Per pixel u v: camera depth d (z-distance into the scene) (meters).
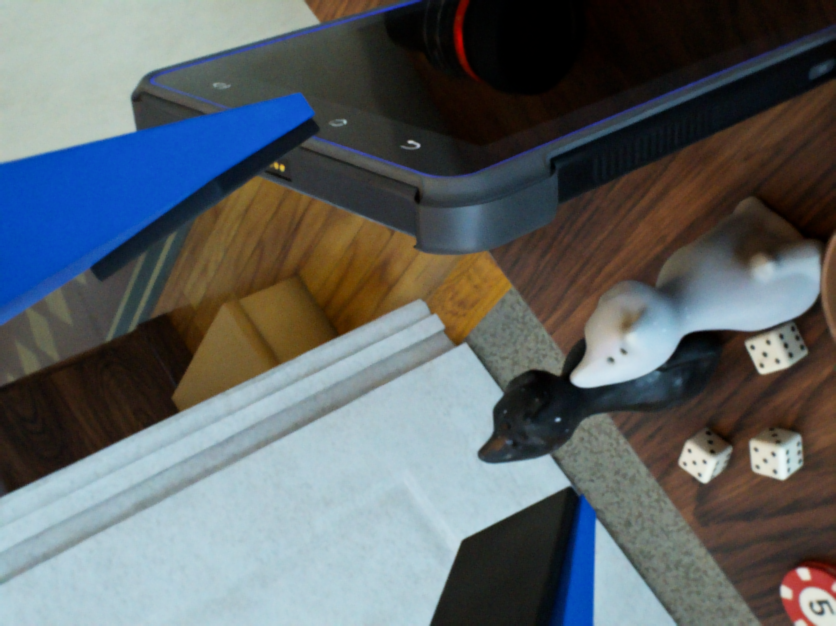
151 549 1.582
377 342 1.925
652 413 0.559
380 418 1.817
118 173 0.100
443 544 1.751
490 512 1.801
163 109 0.339
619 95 0.312
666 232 0.513
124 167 0.101
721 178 0.481
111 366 2.670
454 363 1.922
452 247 0.269
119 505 1.641
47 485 1.617
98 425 2.591
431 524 1.761
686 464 0.532
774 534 0.529
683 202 0.500
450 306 1.961
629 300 0.410
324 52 0.366
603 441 1.809
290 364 1.861
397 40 0.372
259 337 2.178
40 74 0.616
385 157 0.283
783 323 0.477
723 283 0.437
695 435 0.530
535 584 0.136
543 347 1.833
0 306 0.078
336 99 0.324
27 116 0.642
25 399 2.556
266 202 2.277
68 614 1.500
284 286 2.259
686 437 0.548
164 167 0.107
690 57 0.337
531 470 1.868
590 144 0.287
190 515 1.626
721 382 0.520
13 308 0.095
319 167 0.292
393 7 0.409
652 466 0.572
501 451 0.471
